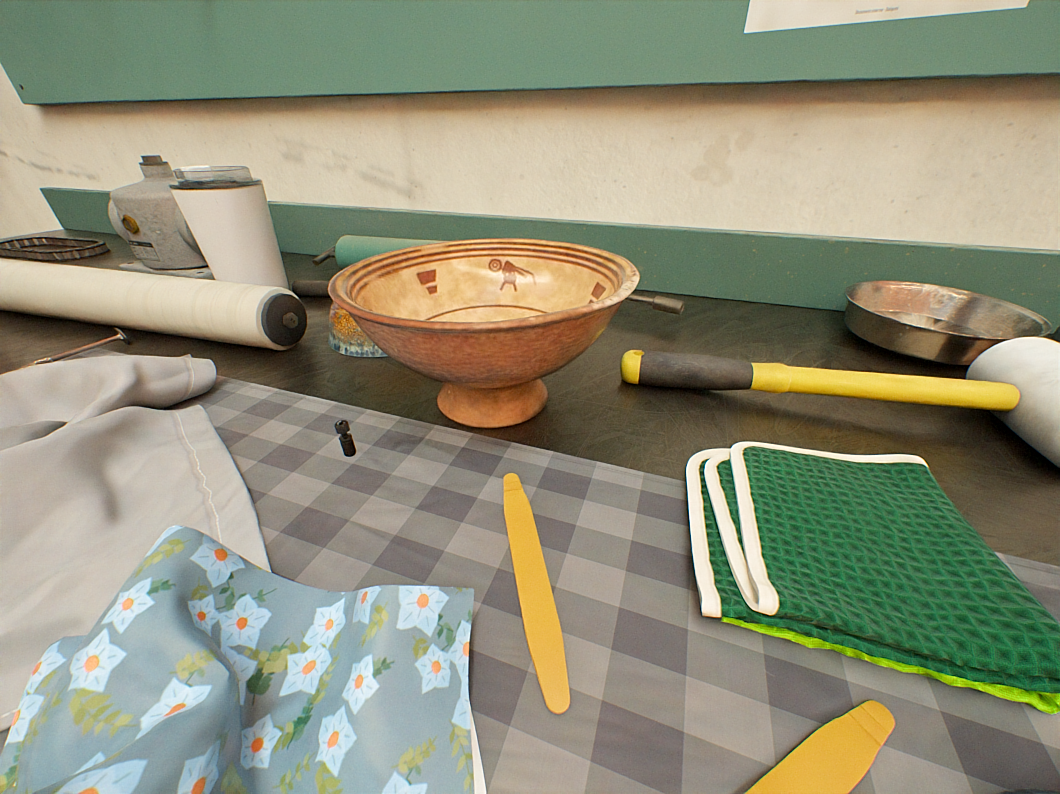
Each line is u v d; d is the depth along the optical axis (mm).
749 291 515
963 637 152
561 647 169
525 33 457
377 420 307
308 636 162
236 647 148
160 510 231
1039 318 370
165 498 239
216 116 665
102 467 235
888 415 315
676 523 227
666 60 430
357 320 234
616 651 171
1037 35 343
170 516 227
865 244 452
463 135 555
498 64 481
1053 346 286
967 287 442
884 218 454
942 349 355
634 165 507
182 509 232
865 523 200
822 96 421
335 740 130
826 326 457
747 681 162
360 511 234
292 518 230
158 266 591
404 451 278
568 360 254
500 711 154
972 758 142
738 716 152
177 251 584
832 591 169
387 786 125
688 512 233
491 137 544
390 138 590
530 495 244
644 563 206
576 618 183
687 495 244
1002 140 395
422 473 260
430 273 345
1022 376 280
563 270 343
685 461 272
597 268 315
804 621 159
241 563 161
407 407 325
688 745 145
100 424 244
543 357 230
